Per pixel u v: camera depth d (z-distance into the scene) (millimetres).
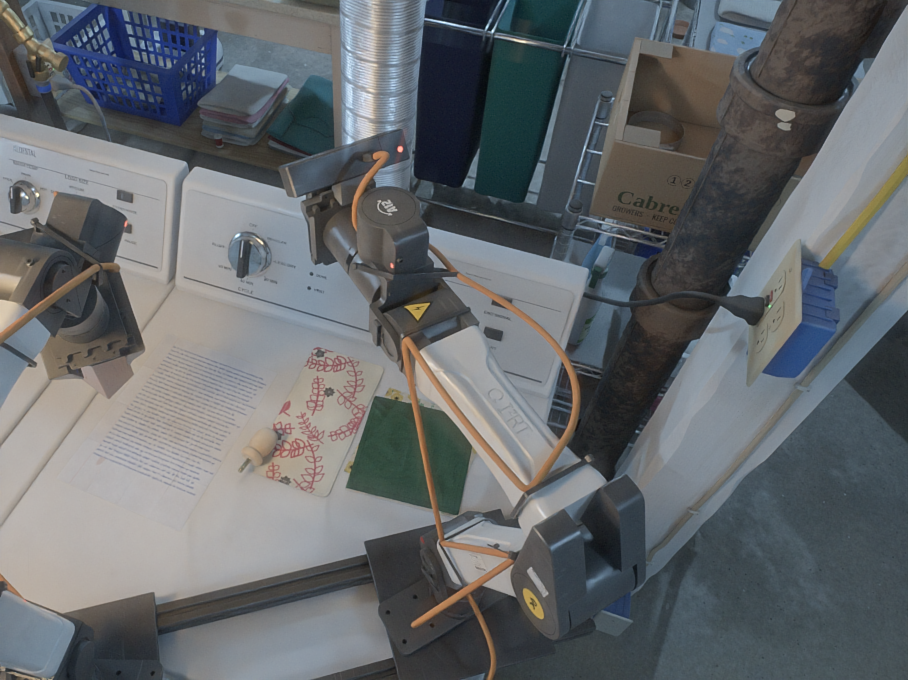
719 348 1017
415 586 912
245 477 1051
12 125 1261
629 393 1406
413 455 1076
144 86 2552
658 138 1216
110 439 1084
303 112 2567
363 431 1100
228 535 996
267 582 927
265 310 1230
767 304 825
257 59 3388
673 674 1758
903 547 1973
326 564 943
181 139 2621
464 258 1099
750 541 1973
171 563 970
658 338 1269
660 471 1212
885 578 1919
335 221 720
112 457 1066
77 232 625
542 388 1137
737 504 2041
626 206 1299
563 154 2316
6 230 1324
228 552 981
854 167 724
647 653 1786
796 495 2062
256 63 3367
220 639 912
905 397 2283
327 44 2031
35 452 1063
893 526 2011
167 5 2116
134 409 1118
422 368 594
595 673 1755
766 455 1087
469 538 747
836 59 834
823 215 770
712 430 1086
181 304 1252
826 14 804
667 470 1203
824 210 771
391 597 903
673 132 1490
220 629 919
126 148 1229
